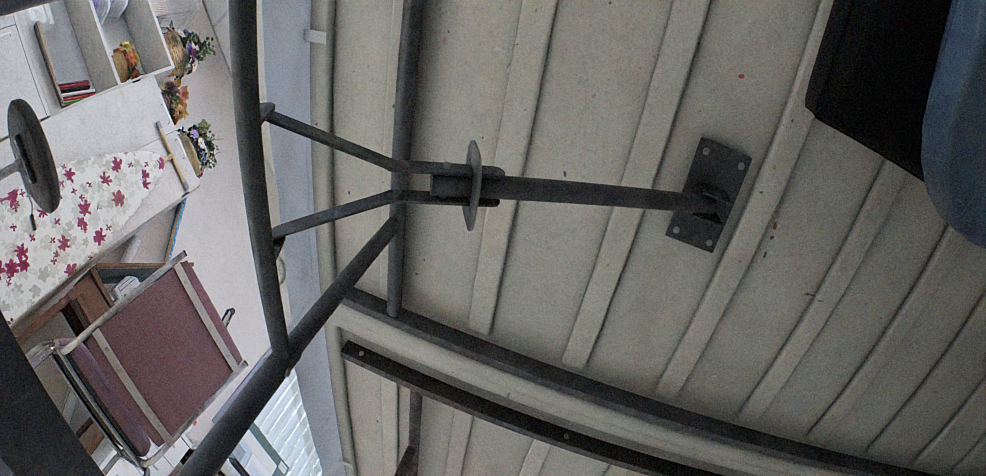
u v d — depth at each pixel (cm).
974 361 44.1
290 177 55.8
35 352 77.9
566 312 60.6
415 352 70.1
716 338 56.0
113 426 81.4
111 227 130.6
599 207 52.0
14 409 10.5
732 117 42.6
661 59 41.2
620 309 58.0
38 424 11.8
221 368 109.0
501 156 51.0
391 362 73.4
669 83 42.0
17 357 10.7
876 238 42.7
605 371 63.9
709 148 43.5
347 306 66.2
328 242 64.2
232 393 216.9
